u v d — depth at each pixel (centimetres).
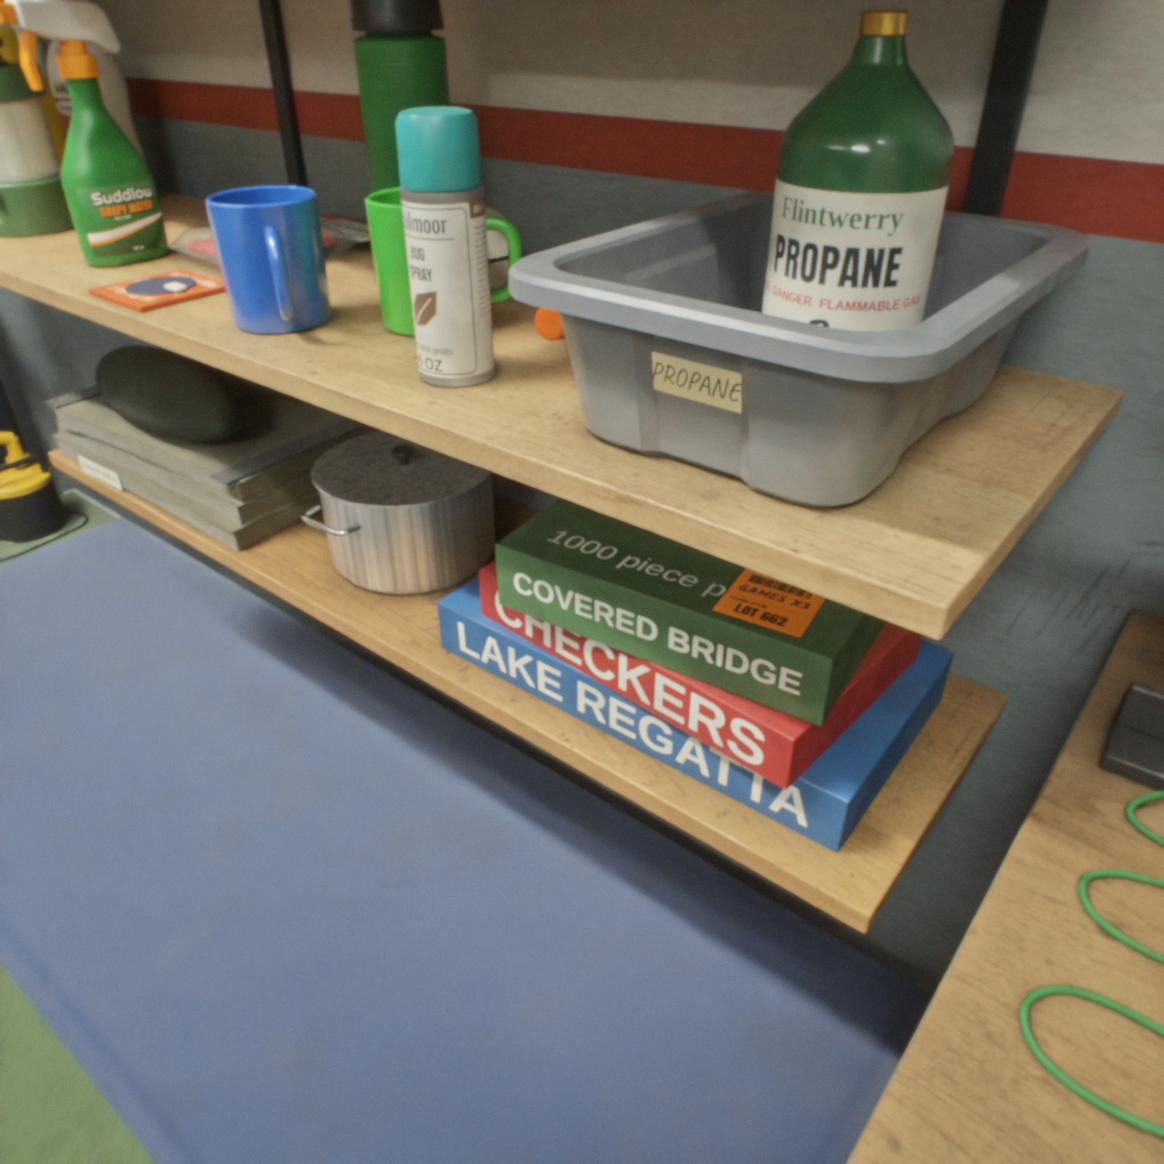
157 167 124.8
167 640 141.7
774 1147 79.0
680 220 58.2
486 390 60.5
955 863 88.5
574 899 100.9
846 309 52.9
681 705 63.6
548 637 71.5
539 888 102.1
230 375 109.5
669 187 76.7
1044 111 57.6
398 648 81.3
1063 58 55.8
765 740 59.2
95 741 122.5
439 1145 79.2
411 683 141.7
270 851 106.7
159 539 169.4
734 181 72.8
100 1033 88.1
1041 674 74.3
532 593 67.5
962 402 55.5
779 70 66.9
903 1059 38.7
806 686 57.4
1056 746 76.2
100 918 99.0
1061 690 73.8
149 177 88.5
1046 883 46.2
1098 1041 39.2
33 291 85.6
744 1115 81.3
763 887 108.6
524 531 68.7
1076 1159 35.2
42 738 123.1
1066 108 56.8
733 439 47.1
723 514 46.0
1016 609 73.2
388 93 74.3
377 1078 84.2
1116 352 60.9
